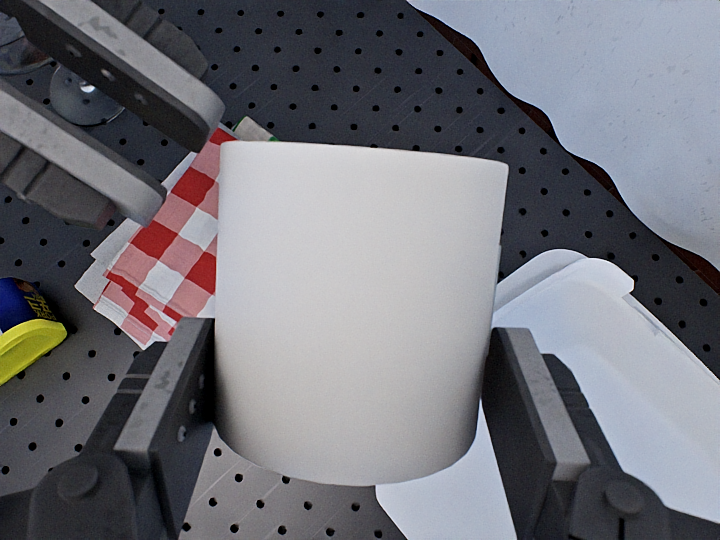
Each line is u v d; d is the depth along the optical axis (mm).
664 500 238
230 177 94
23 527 72
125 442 80
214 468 405
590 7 334
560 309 259
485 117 456
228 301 97
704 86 313
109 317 423
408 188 83
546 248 434
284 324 88
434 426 94
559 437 84
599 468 78
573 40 367
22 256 438
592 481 75
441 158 84
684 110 337
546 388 93
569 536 68
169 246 420
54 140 84
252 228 90
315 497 401
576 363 240
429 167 83
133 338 422
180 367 95
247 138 438
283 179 85
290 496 401
